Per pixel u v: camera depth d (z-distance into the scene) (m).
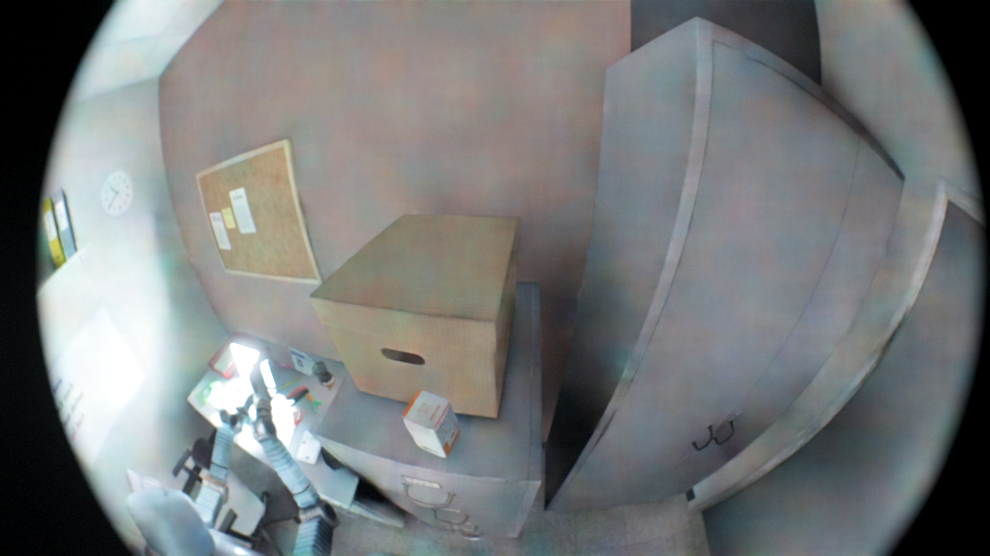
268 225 0.849
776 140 0.232
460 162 0.730
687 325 0.394
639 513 1.070
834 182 0.232
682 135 0.275
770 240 0.305
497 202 0.783
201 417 0.924
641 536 0.932
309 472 0.686
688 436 0.615
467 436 0.437
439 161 0.731
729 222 0.302
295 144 0.700
